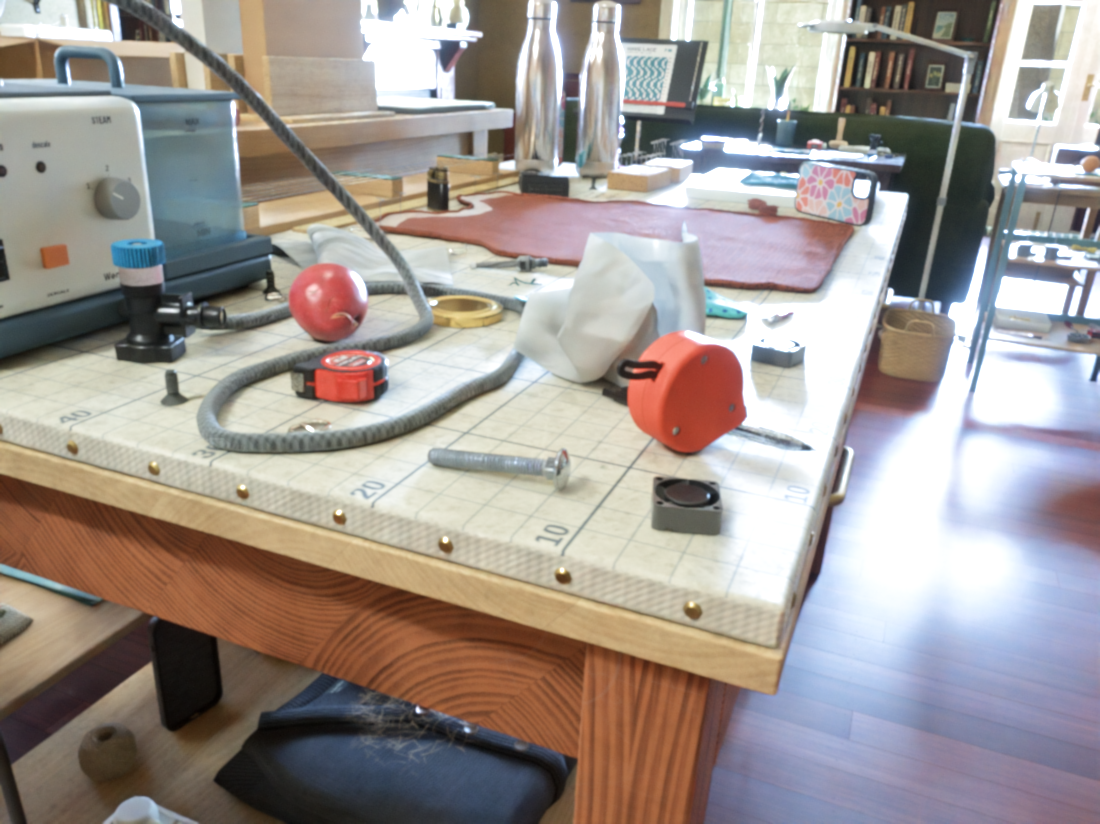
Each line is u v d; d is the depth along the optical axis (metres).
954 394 3.027
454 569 0.420
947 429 2.723
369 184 1.257
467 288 0.833
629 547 0.401
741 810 1.289
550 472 0.444
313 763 0.889
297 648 0.525
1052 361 3.436
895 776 1.365
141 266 0.575
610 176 1.518
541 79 1.568
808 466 0.492
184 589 0.547
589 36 6.764
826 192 1.313
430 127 1.594
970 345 3.353
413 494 0.440
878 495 2.274
